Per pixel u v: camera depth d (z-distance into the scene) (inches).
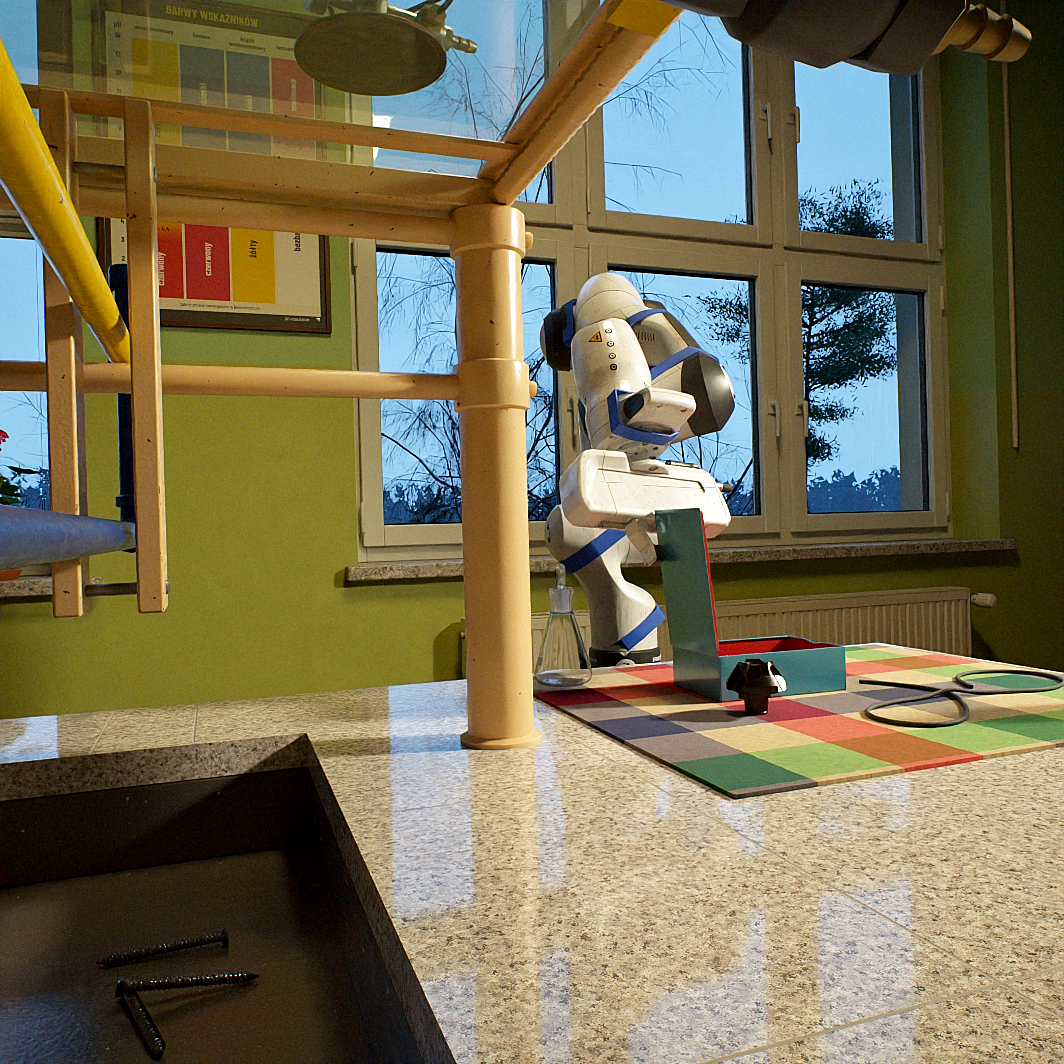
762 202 123.50
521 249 28.37
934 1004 12.52
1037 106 130.79
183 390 25.51
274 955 22.69
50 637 86.37
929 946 14.22
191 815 29.42
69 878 28.17
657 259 117.87
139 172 21.80
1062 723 28.34
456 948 14.64
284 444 93.96
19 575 93.09
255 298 92.75
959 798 21.59
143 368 21.83
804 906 15.85
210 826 29.62
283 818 30.43
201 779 29.55
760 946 14.41
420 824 20.85
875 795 22.03
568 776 24.50
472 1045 11.87
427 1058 13.20
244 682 92.52
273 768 30.32
